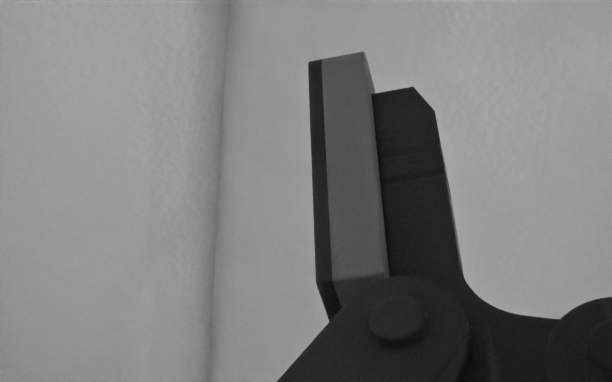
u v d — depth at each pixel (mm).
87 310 245
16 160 211
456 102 180
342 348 95
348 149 115
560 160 179
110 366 261
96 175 215
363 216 107
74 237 228
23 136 206
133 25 190
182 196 222
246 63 196
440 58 175
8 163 211
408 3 171
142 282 240
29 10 186
